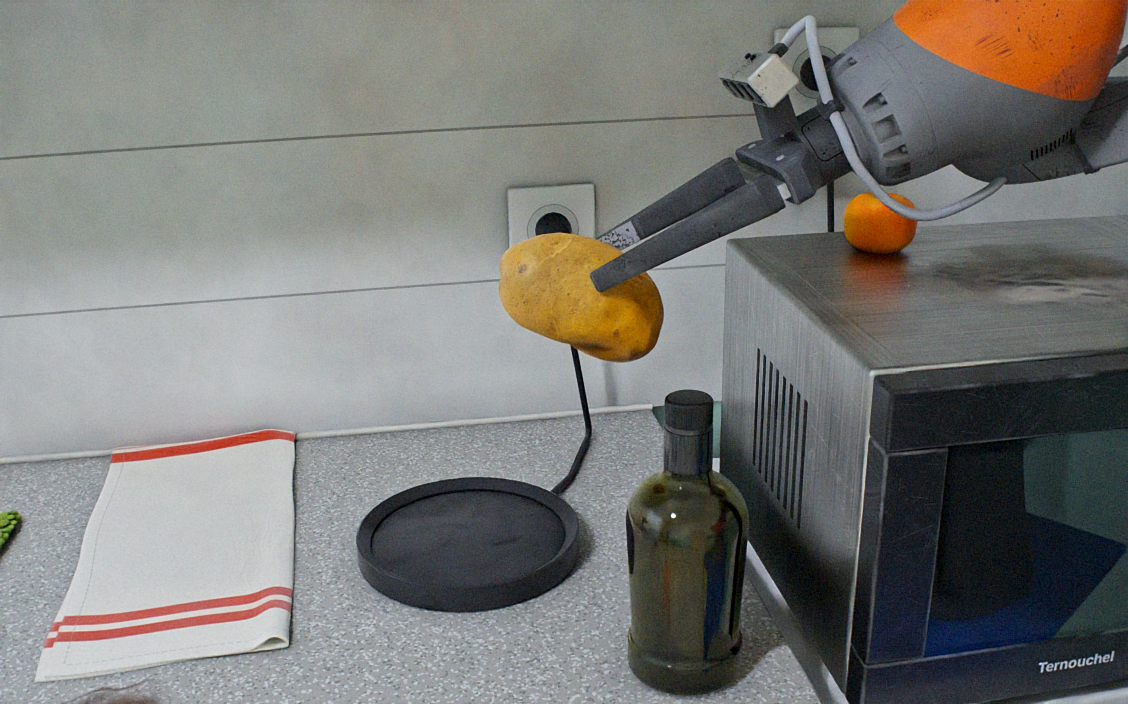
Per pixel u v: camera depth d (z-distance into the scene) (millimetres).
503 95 1088
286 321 1131
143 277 1094
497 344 1173
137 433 1147
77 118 1035
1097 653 828
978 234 1046
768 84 734
